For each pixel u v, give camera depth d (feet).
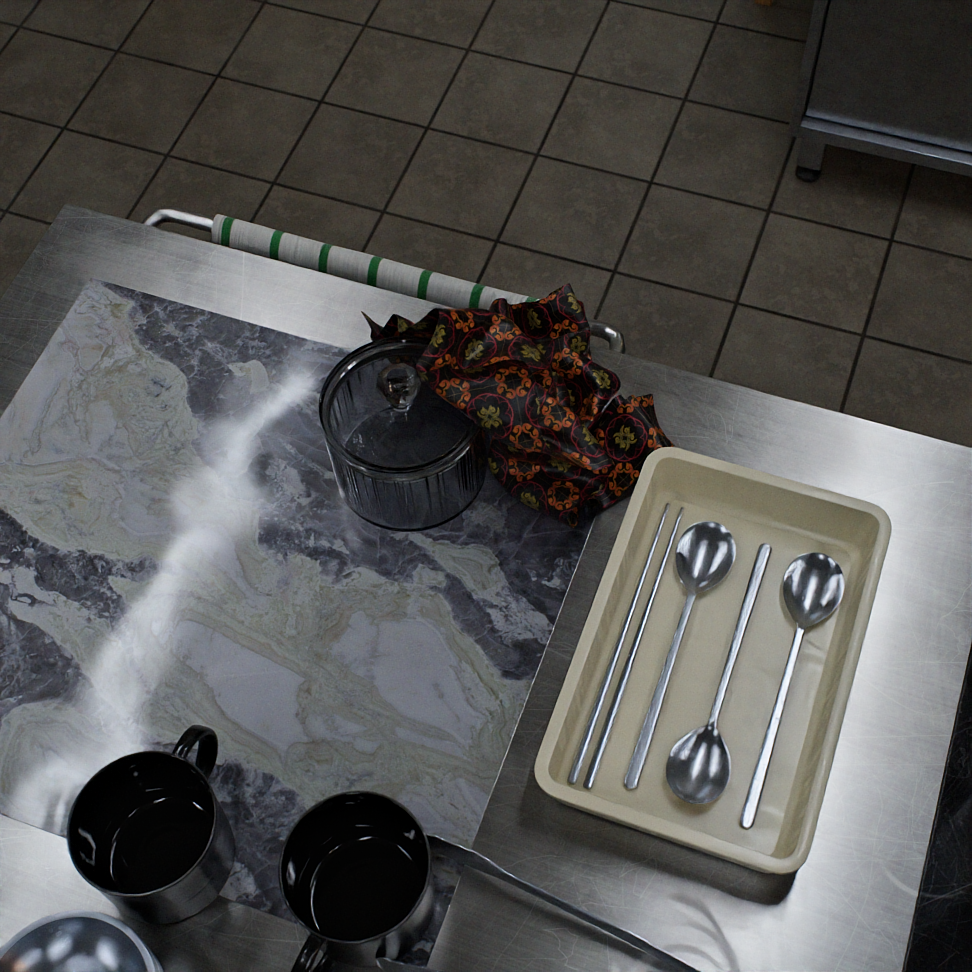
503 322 3.440
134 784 3.098
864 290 7.377
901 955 2.979
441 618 3.409
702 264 7.504
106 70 8.407
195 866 2.876
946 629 3.352
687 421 3.676
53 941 2.967
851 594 3.382
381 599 3.441
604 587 3.275
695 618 3.379
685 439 3.648
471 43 8.417
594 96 8.159
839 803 3.148
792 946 2.996
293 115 8.168
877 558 3.288
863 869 3.072
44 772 3.248
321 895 3.062
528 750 3.236
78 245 4.055
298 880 3.003
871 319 7.280
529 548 3.498
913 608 3.383
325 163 7.970
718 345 7.232
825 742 3.066
